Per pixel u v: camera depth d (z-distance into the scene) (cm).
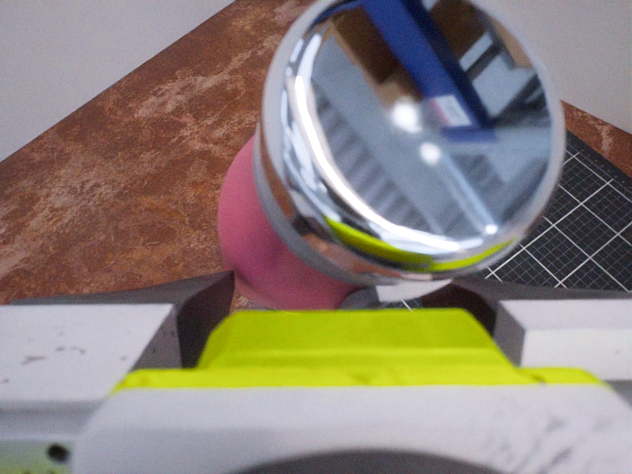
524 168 6.6
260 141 7.1
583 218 47.8
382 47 6.4
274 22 64.4
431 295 12.5
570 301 8.0
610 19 46.6
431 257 6.2
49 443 5.1
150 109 56.1
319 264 8.1
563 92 55.8
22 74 48.1
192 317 9.2
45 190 50.0
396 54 6.5
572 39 50.5
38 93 50.8
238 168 11.8
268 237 9.7
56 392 5.6
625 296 8.7
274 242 9.5
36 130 53.3
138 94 57.4
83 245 46.6
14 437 5.0
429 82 6.5
